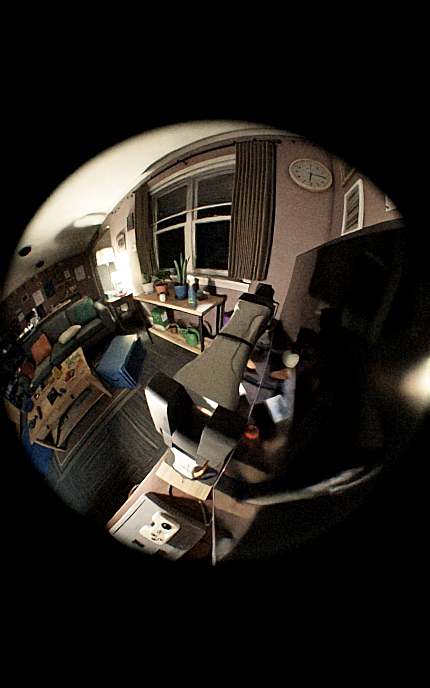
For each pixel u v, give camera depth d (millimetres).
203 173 374
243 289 958
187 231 879
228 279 969
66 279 1907
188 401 119
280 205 415
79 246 1465
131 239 1092
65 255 1304
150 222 890
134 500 125
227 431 68
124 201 653
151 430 772
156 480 225
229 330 148
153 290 1173
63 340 808
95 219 790
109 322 1458
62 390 413
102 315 1313
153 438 722
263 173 239
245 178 304
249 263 724
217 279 963
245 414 472
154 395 88
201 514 138
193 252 1020
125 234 1063
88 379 652
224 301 1127
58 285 1661
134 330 1852
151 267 1186
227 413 77
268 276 805
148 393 90
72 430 466
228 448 66
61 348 803
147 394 91
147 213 718
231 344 130
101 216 818
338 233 276
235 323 157
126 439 652
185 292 945
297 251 583
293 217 437
